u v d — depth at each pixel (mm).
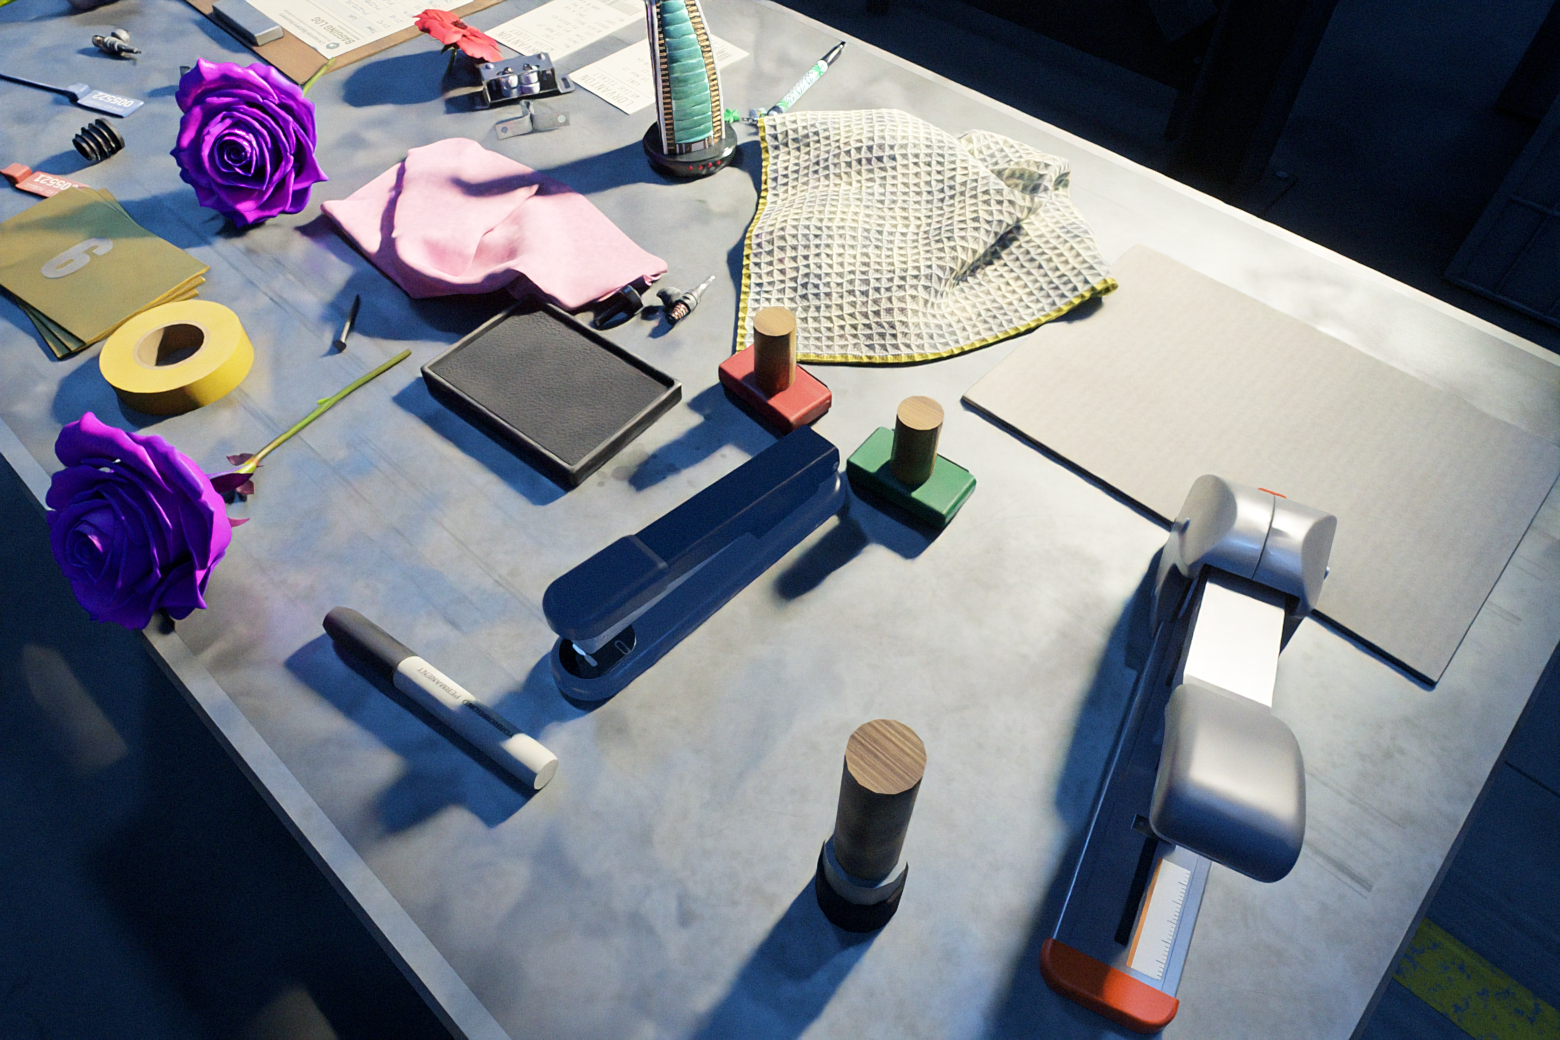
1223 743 309
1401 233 2161
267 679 484
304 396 600
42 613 1569
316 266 674
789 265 653
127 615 489
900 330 620
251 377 610
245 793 1390
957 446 576
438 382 588
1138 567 524
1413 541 530
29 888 1309
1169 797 293
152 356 612
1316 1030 390
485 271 657
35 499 553
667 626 488
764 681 484
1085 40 2372
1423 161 2327
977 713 473
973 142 714
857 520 543
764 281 654
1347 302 653
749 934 412
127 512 470
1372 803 446
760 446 576
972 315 640
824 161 705
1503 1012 1218
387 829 439
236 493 554
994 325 634
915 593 514
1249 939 411
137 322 612
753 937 412
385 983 1241
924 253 641
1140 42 2283
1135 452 568
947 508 526
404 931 413
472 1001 397
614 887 424
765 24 876
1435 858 431
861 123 716
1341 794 449
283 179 716
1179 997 398
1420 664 485
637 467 566
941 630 501
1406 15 2759
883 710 474
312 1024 1212
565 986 400
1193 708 327
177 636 498
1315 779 453
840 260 646
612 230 695
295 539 535
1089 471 560
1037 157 679
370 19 875
